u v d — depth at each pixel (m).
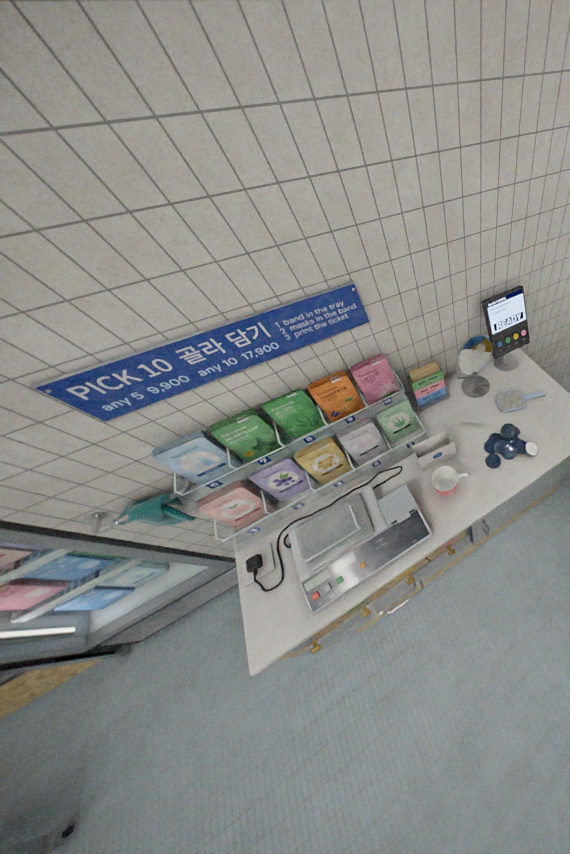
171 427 0.761
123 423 0.691
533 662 1.350
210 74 0.430
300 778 1.156
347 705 1.277
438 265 0.868
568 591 1.514
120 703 1.297
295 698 1.294
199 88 0.433
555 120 0.762
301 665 1.361
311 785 1.144
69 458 0.679
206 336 0.654
